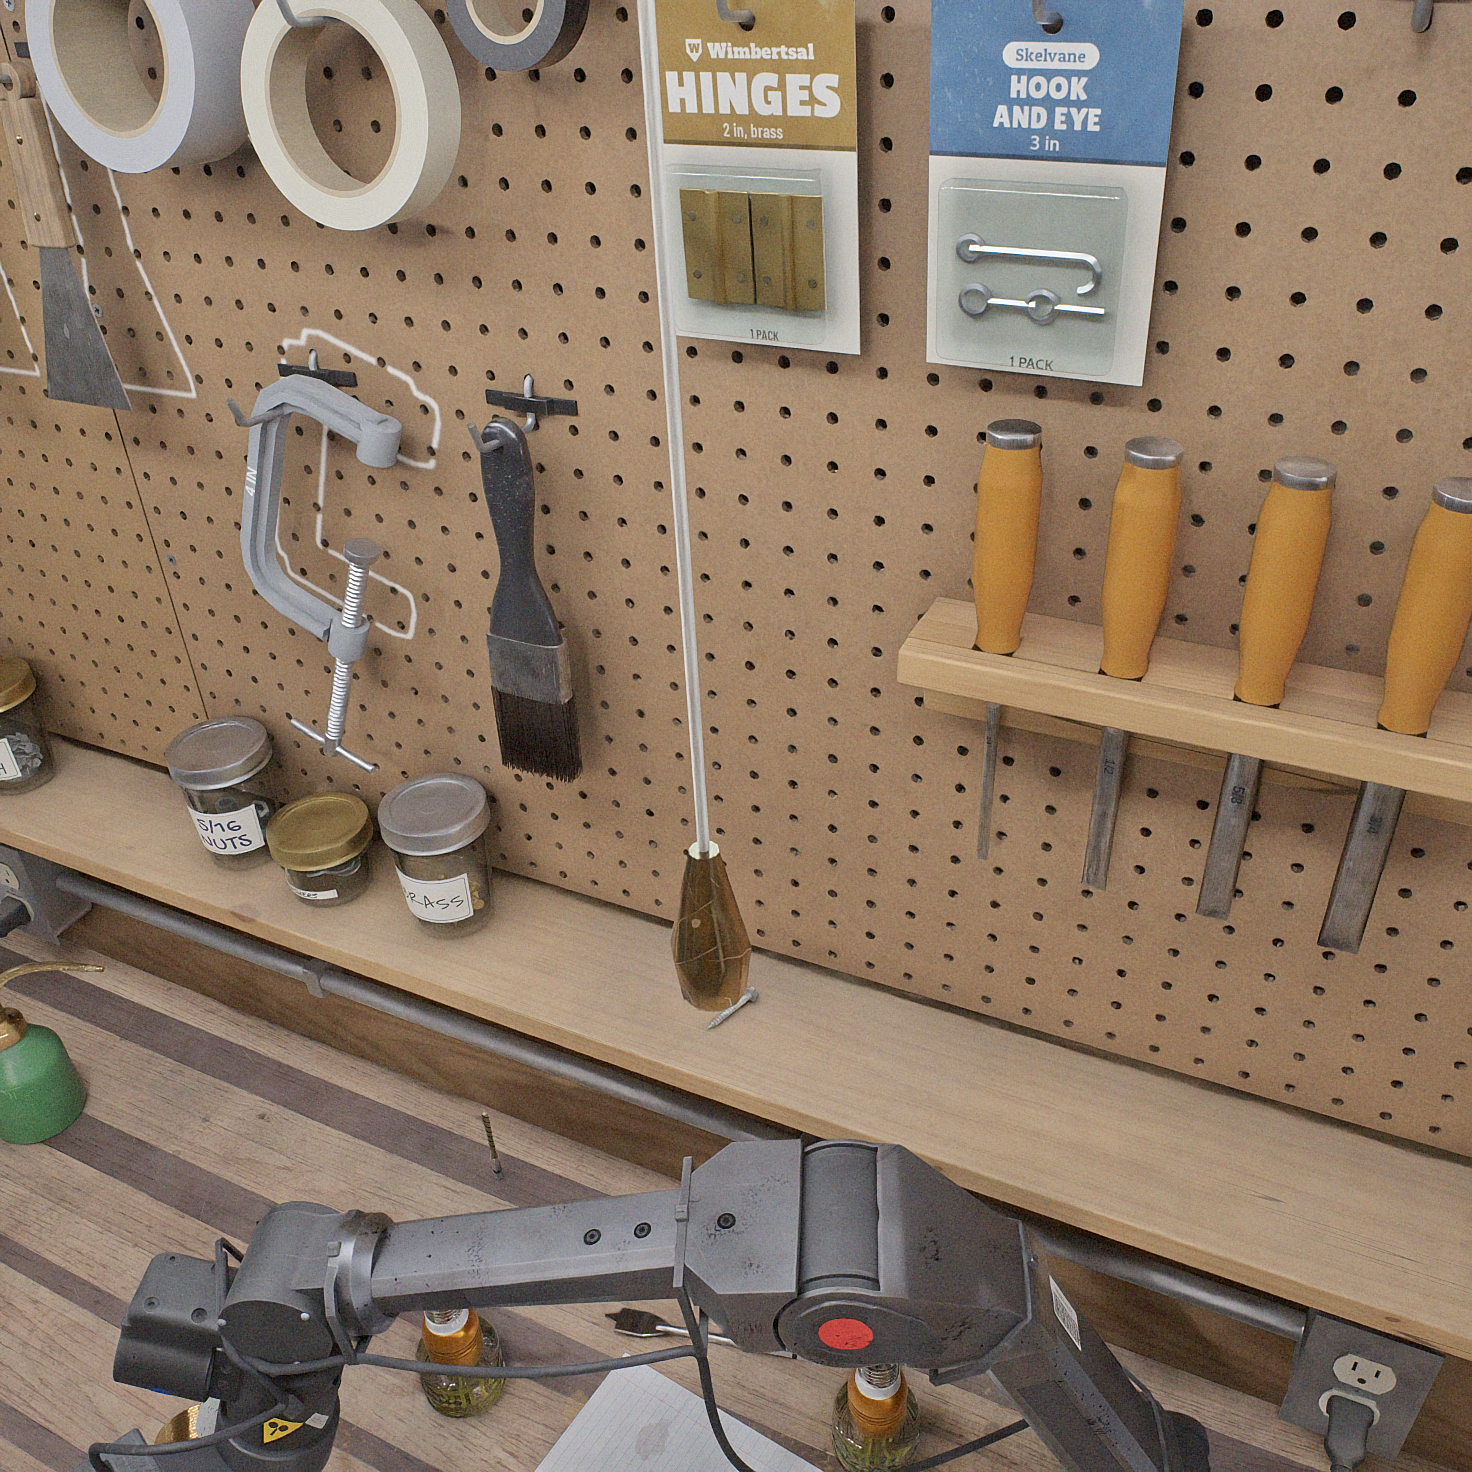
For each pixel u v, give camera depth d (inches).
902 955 32.39
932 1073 31.74
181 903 38.97
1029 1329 22.68
